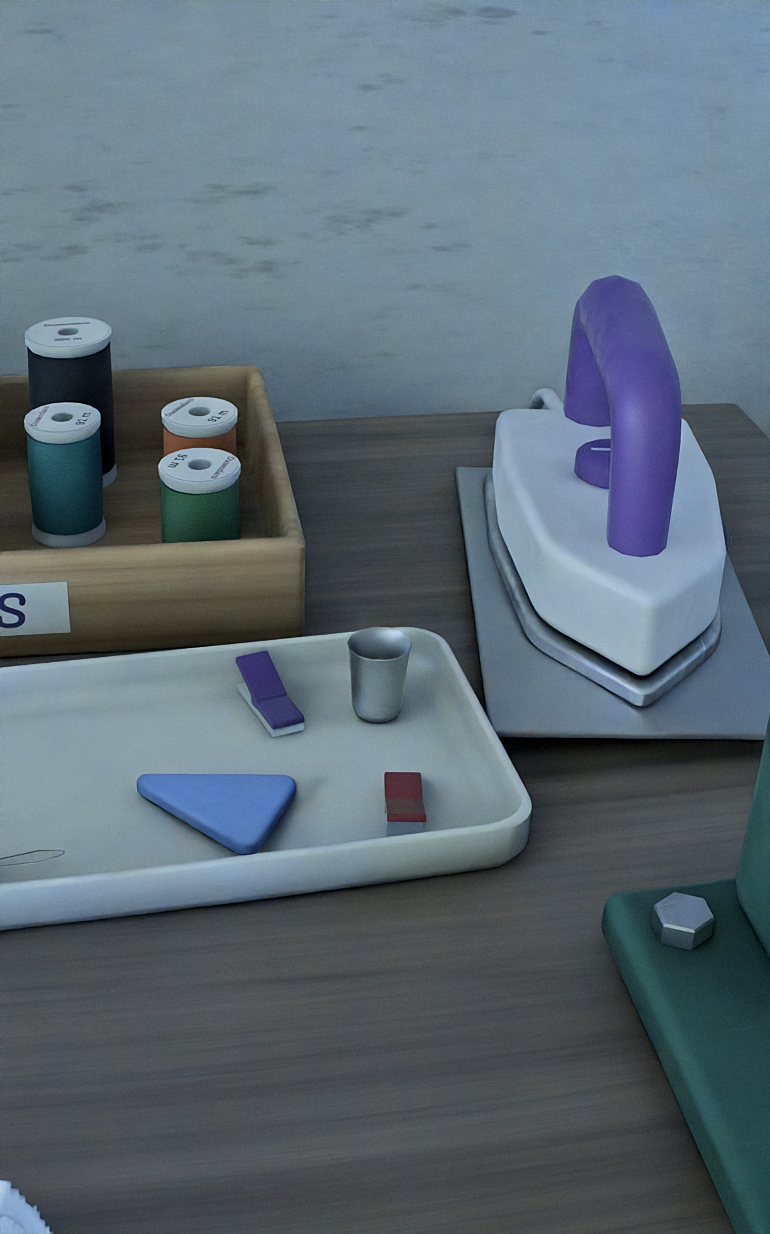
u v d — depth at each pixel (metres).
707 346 0.736
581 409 0.552
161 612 0.498
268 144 0.647
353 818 0.433
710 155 0.686
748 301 0.727
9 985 0.377
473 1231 0.320
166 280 0.669
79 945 0.390
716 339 0.735
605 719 0.464
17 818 0.427
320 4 0.620
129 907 0.395
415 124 0.654
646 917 0.386
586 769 0.461
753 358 0.744
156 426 0.616
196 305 0.678
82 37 0.608
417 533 0.578
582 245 0.698
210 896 0.400
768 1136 0.326
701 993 0.364
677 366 0.738
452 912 0.407
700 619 0.484
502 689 0.476
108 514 0.569
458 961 0.391
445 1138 0.342
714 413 0.682
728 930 0.383
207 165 0.646
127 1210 0.321
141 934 0.395
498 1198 0.328
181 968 0.385
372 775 0.450
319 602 0.535
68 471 0.533
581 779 0.457
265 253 0.672
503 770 0.435
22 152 0.627
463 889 0.415
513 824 0.414
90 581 0.488
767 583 0.557
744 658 0.495
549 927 0.403
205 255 0.667
